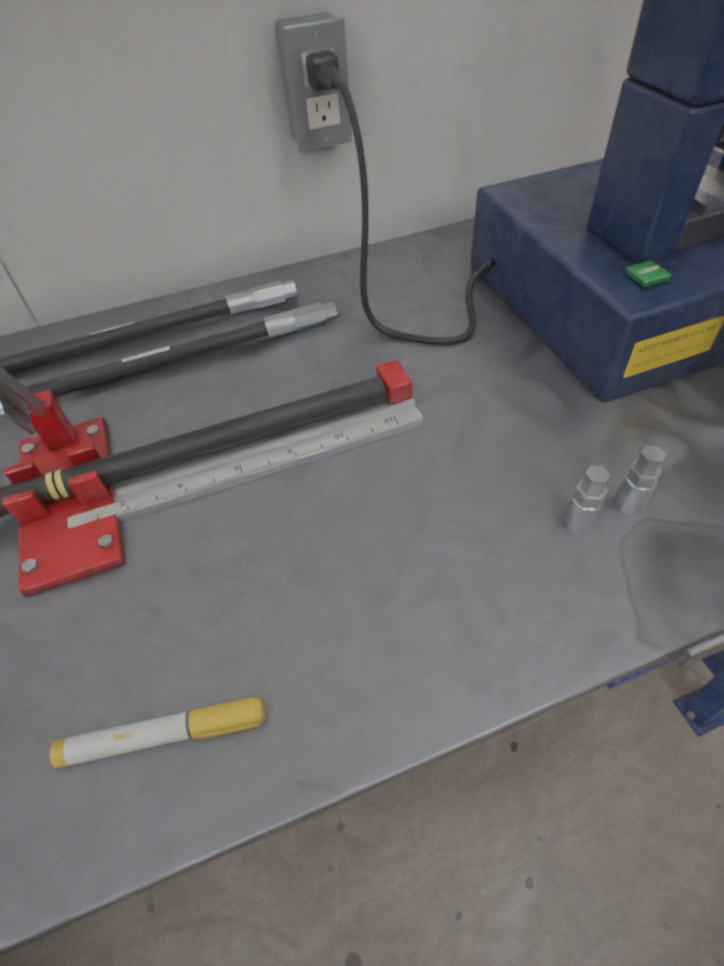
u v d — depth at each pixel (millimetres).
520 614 434
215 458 536
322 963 1007
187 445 520
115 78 562
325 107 611
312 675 412
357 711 395
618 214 543
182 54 568
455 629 429
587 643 417
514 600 442
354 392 551
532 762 1192
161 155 623
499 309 678
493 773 1183
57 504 511
